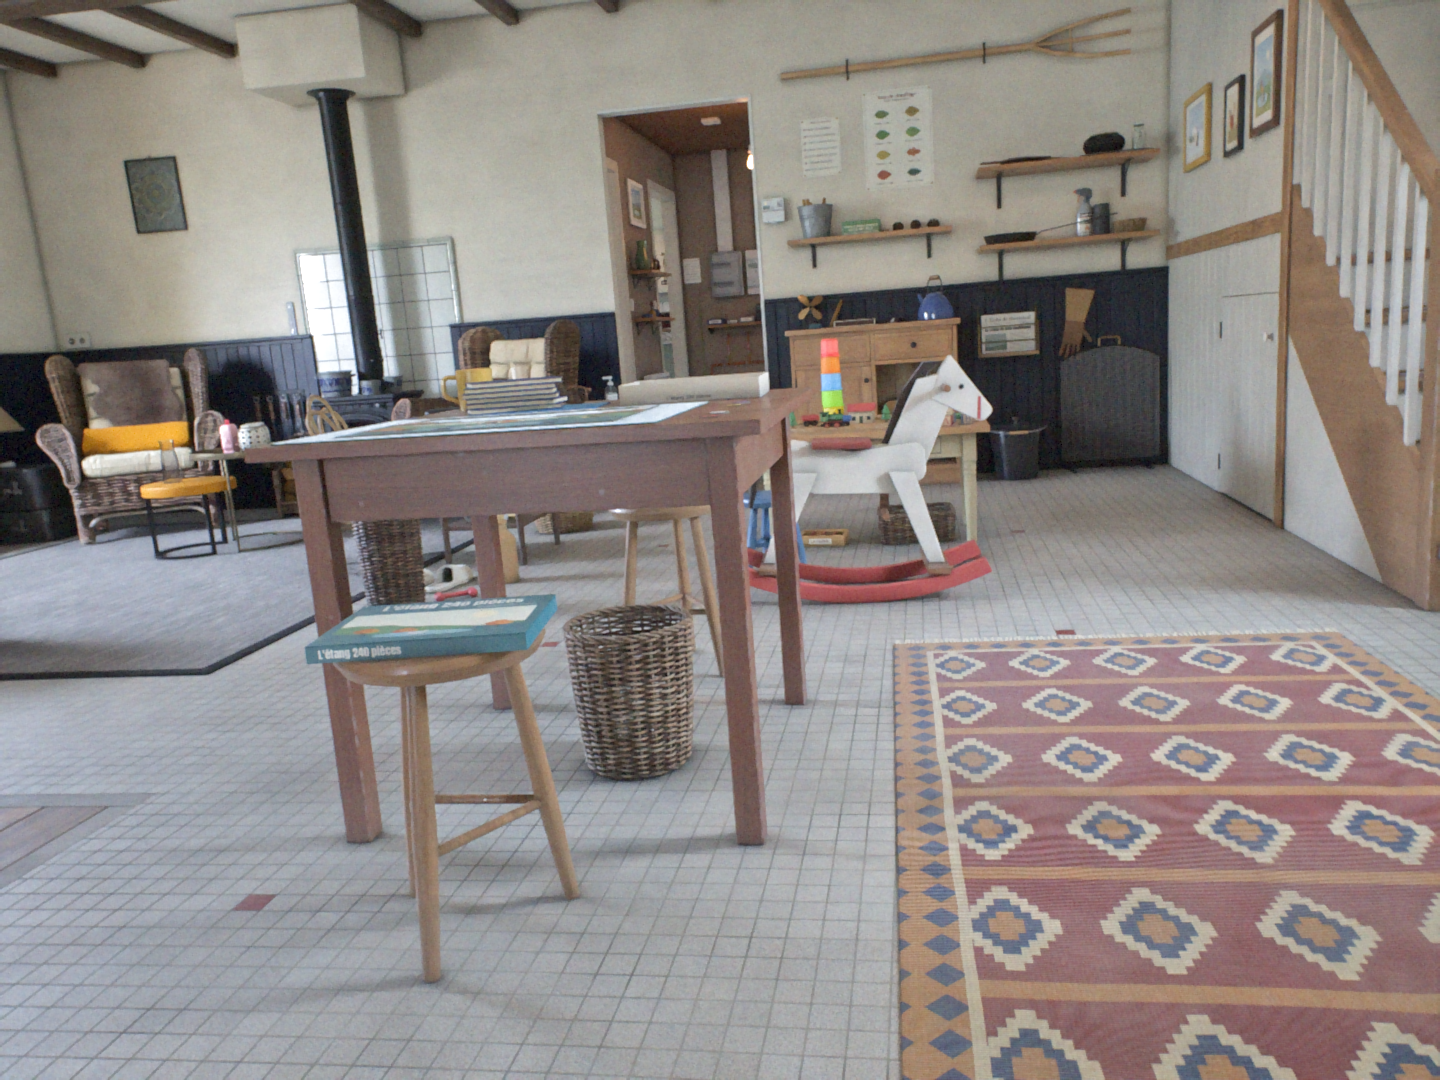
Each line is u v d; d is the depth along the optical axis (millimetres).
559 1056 1336
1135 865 1678
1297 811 1819
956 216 5824
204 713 2784
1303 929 1484
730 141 9038
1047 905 1582
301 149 6347
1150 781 1967
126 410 6186
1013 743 2183
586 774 2197
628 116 7754
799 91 5835
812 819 1921
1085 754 2105
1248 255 4329
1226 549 3760
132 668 3247
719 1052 1320
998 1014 1346
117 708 2884
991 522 4564
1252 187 4252
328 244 6429
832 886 1687
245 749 2496
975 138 5736
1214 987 1372
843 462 3412
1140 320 5752
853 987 1428
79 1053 1425
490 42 6054
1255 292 4254
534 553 4625
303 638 3470
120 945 1683
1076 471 5785
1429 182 2812
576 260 6205
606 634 2305
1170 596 3211
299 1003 1491
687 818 1961
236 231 6507
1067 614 3099
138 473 5790
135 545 5619
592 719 2139
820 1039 1330
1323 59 3513
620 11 5909
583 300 6242
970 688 2524
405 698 1656
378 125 6245
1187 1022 1310
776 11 5779
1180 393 5526
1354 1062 1228
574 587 3913
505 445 1725
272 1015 1469
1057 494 5140
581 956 1547
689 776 2148
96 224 6644
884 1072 1265
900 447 3387
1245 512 4380
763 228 6000
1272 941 1461
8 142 6564
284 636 3503
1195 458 5273
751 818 1832
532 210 6192
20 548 5840
